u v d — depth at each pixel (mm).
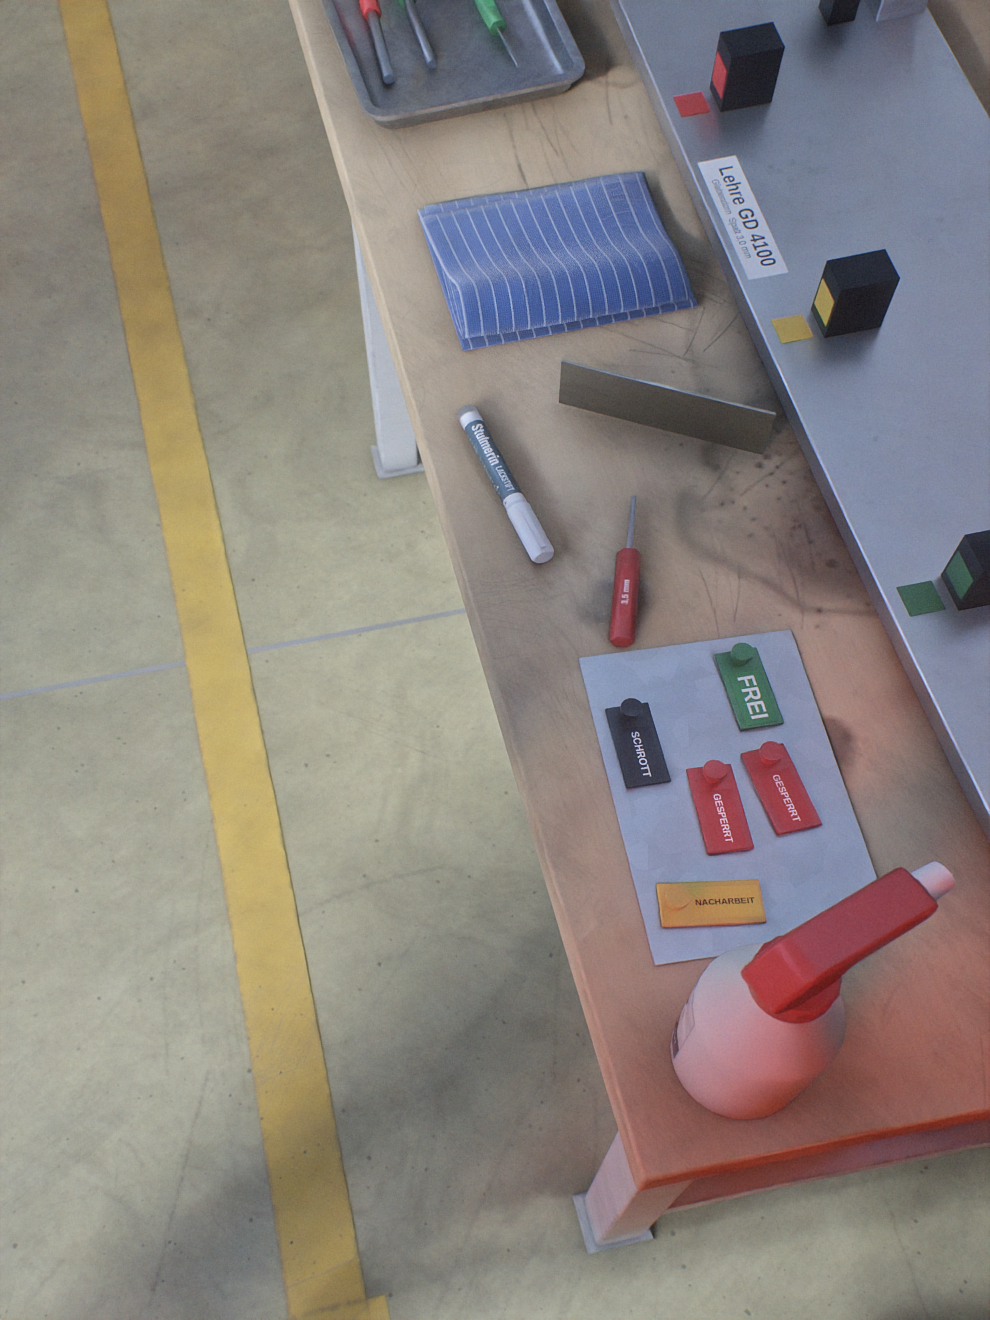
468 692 1882
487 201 1121
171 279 2255
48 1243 1559
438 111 1164
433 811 1797
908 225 1085
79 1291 1536
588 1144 1597
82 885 1755
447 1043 1652
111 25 2537
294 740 1850
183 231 2305
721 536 974
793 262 1070
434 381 1046
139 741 1852
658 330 1067
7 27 2534
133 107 2442
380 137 1171
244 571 1983
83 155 2388
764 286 1059
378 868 1760
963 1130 1422
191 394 2140
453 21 1230
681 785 879
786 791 871
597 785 882
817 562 961
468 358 1056
